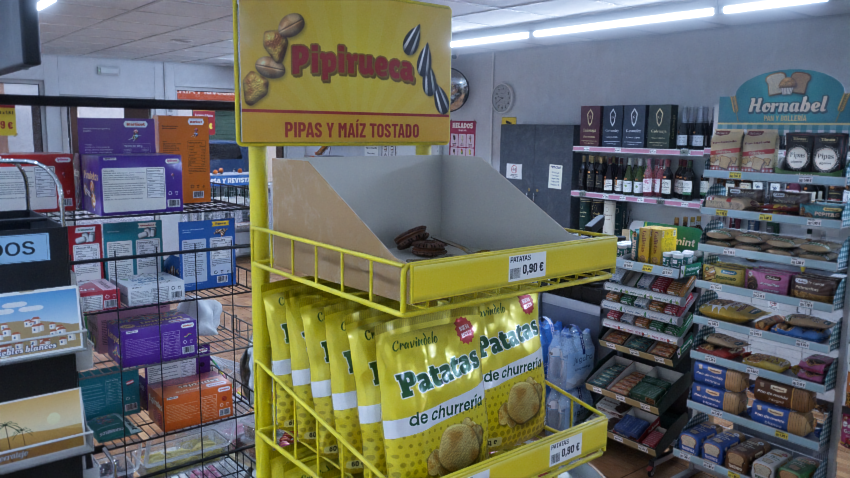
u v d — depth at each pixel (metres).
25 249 1.167
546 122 6.834
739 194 3.556
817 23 4.887
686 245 3.901
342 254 0.762
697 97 5.613
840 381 3.203
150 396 2.048
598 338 4.122
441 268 0.699
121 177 1.818
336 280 0.811
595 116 5.938
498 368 0.895
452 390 0.783
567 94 6.609
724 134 3.450
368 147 9.178
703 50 5.542
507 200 0.993
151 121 2.008
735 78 5.364
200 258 2.069
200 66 9.318
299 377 0.902
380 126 1.038
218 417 2.069
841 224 3.047
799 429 3.272
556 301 4.507
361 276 0.775
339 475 0.926
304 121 0.960
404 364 0.758
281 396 0.942
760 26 5.187
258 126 0.920
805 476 3.205
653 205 5.911
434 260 0.700
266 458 1.001
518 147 6.737
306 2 0.940
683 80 5.694
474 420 0.801
